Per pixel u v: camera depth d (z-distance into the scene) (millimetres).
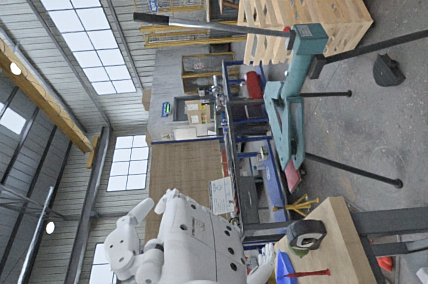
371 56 1393
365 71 1455
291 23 1287
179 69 8045
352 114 1620
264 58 1495
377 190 1424
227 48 8176
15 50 7581
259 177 4710
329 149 1971
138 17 743
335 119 1844
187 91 7324
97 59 8863
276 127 1250
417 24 1077
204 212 208
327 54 1498
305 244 547
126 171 11094
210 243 171
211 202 2774
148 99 7697
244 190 2255
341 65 1707
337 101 1796
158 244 159
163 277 140
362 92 1498
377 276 462
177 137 7158
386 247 1029
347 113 1678
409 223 512
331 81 1861
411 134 1155
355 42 1419
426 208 529
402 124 1204
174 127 6728
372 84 1402
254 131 3726
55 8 7225
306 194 2513
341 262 483
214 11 4135
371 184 1475
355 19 1291
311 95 1482
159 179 3087
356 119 1580
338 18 1581
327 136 1990
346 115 1692
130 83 9970
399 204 1261
